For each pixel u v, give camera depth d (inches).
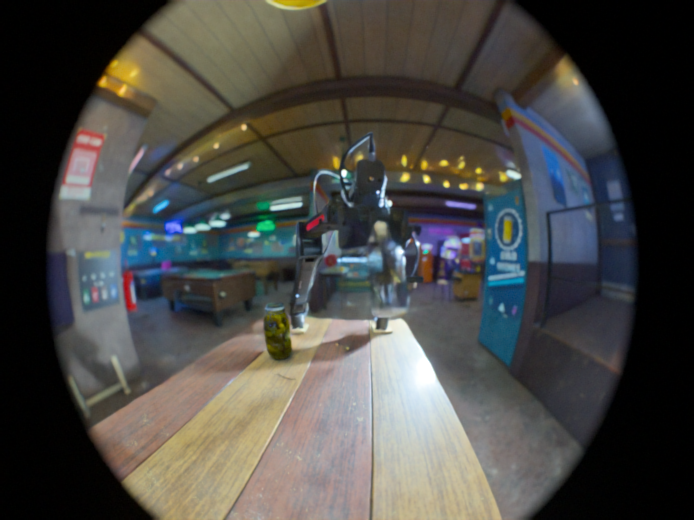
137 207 101.30
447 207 224.89
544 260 30.74
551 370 18.61
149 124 29.02
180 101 30.90
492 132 55.69
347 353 23.07
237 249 311.42
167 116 33.42
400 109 61.82
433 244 264.59
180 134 50.14
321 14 16.89
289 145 93.36
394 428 10.27
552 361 19.38
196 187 119.99
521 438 13.10
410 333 27.99
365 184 10.75
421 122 68.41
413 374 17.12
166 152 56.53
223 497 2.73
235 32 15.30
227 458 5.88
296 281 26.36
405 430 9.85
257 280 307.37
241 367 17.68
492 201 56.91
